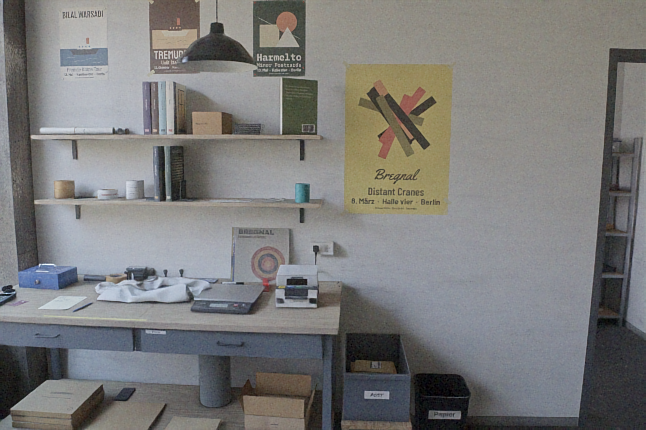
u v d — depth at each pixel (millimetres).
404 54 2772
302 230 2938
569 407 2996
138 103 2890
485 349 2975
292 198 2916
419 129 2823
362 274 2954
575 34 2706
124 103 2895
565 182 2817
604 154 2776
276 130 2868
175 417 2639
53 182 2983
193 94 2866
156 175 2696
